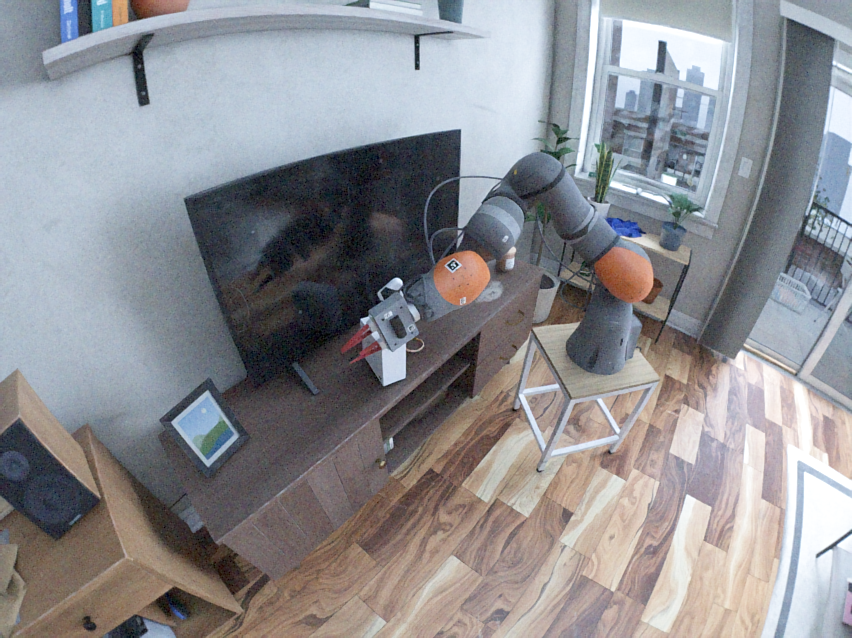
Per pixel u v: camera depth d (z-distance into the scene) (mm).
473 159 1649
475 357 1390
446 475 1405
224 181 830
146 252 737
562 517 1223
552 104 2010
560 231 981
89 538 437
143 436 888
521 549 1136
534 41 1603
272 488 769
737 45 1024
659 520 1146
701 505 1155
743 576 839
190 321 911
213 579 832
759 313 1592
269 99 813
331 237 945
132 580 474
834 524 801
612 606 910
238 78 718
